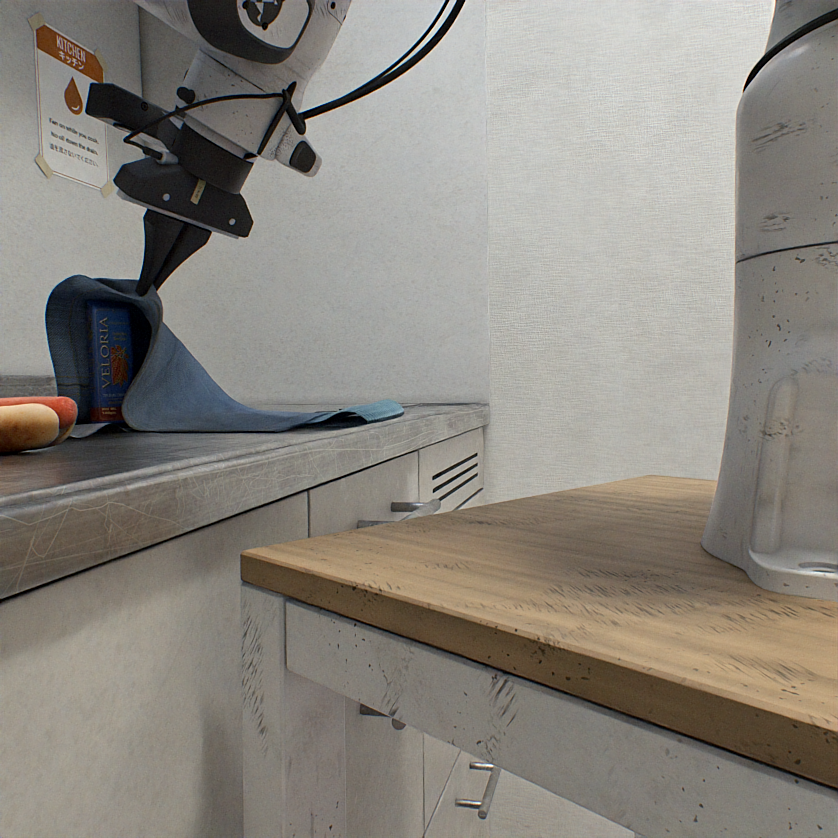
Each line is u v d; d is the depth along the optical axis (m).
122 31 1.307
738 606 0.294
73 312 0.695
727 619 0.279
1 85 1.056
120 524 0.332
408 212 1.253
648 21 1.163
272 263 1.312
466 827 1.067
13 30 1.079
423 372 1.255
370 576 0.345
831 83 0.329
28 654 0.296
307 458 0.523
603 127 1.182
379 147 1.261
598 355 1.194
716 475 1.158
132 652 0.356
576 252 1.197
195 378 0.777
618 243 1.182
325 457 0.554
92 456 0.470
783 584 0.310
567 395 1.207
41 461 0.446
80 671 0.323
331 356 1.292
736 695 0.215
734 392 0.379
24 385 1.062
